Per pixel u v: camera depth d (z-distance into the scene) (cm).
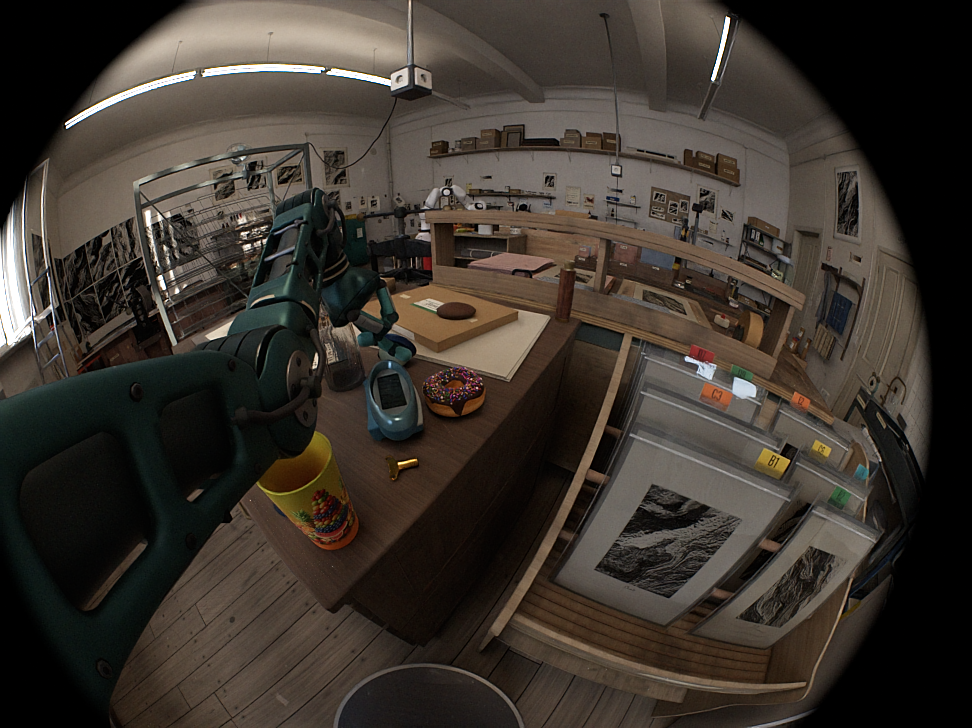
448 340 63.7
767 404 38.9
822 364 142.5
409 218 669.9
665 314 69.6
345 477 37.6
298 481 29.2
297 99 279.3
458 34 148.0
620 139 310.3
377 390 45.8
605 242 70.6
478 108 409.1
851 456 20.8
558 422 117.8
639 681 48.4
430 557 46.3
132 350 165.4
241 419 10.8
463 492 46.6
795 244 185.5
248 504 32.9
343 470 38.6
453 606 82.7
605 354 90.9
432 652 78.7
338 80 252.6
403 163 580.5
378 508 33.8
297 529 30.7
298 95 265.2
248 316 19.2
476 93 368.1
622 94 250.3
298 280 22.5
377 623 43.9
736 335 61.9
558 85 289.4
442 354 62.7
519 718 43.9
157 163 190.8
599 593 46.3
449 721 44.4
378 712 45.7
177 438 7.6
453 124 458.5
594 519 42.8
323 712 53.9
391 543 30.1
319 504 23.5
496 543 99.1
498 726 42.3
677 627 37.4
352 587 25.8
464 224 340.6
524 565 106.7
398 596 40.0
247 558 103.3
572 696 59.1
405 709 47.2
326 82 248.8
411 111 460.5
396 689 52.3
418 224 665.9
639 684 47.5
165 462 6.0
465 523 55.6
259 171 123.4
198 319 216.8
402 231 138.6
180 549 5.6
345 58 189.2
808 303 170.4
